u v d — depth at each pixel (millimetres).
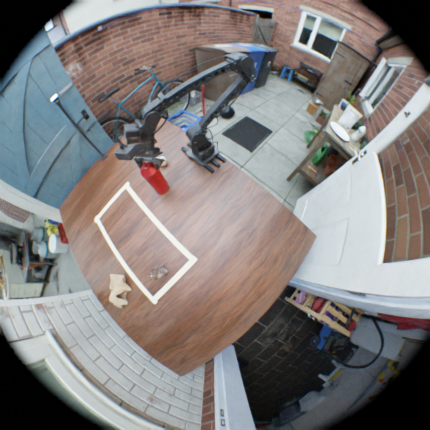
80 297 464
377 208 354
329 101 2169
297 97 2399
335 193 782
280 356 893
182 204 678
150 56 1013
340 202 686
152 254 597
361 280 295
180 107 2013
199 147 634
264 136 1811
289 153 1735
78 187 698
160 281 558
